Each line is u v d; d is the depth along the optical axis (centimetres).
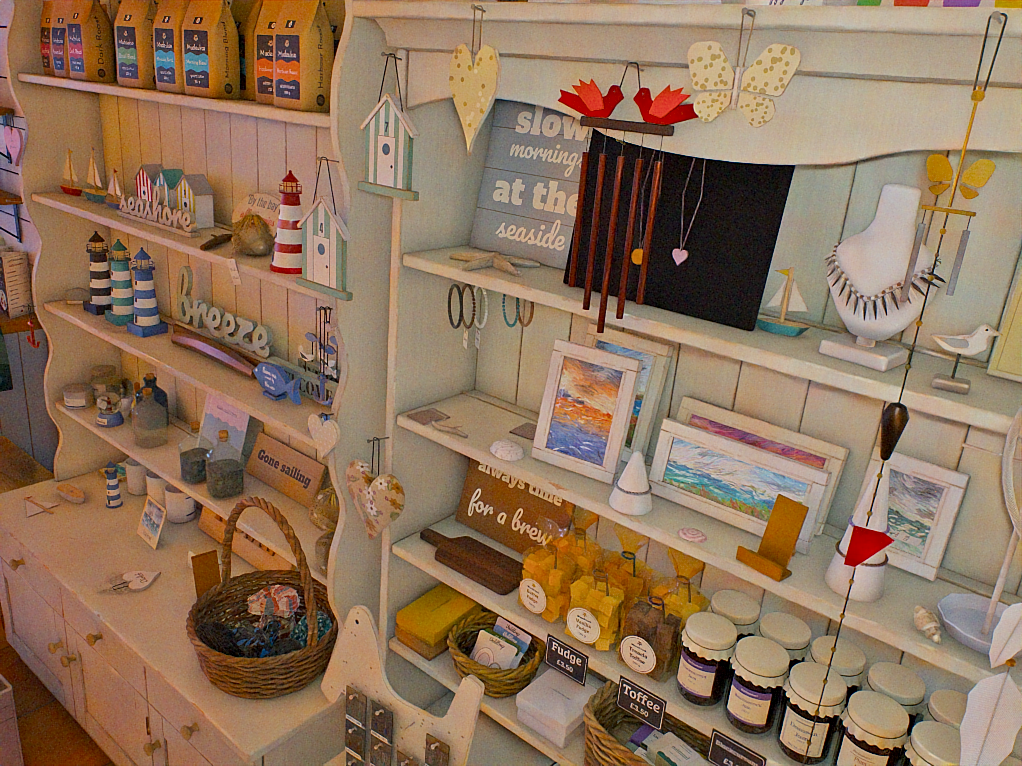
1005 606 96.5
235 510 174.5
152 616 190.8
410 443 146.6
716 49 85.4
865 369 92.7
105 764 219.1
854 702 102.3
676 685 117.7
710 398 124.8
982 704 84.2
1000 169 94.6
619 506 115.2
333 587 162.5
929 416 105.3
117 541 218.7
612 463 121.9
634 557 130.3
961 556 106.4
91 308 222.0
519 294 118.4
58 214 225.1
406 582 156.9
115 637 185.3
